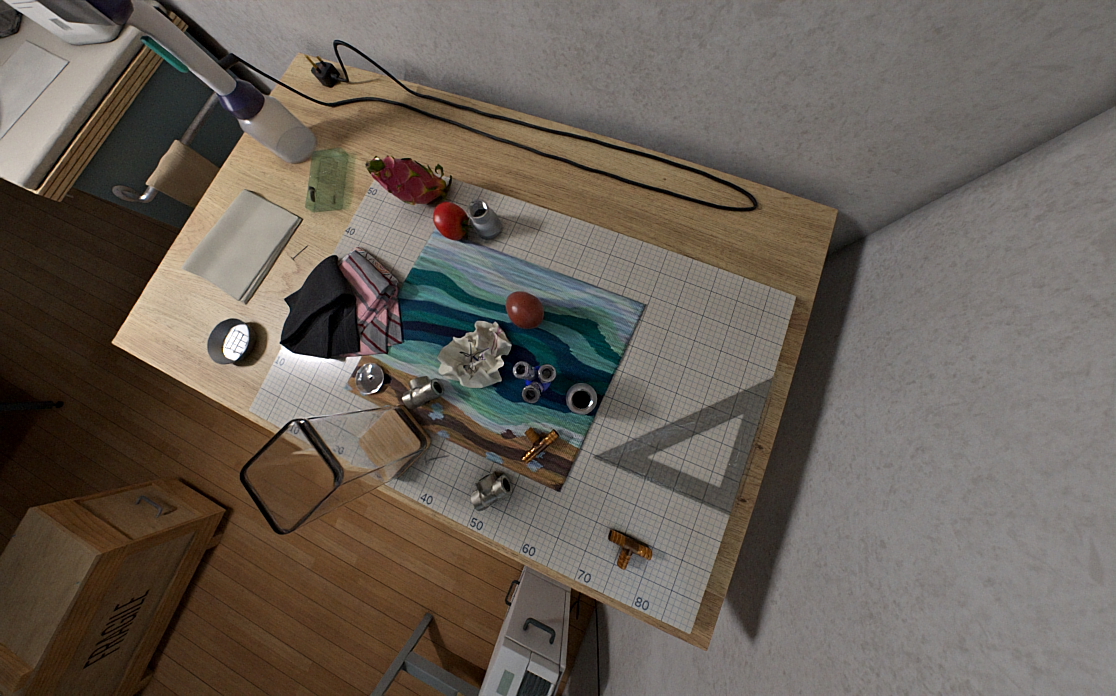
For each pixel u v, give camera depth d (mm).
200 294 496
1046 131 288
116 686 1068
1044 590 198
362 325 429
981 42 252
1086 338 223
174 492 1203
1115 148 245
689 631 348
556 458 390
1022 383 249
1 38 596
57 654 870
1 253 1615
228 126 764
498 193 468
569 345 415
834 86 326
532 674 675
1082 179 258
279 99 562
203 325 485
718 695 426
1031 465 227
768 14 292
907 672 248
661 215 468
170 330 487
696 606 352
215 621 1196
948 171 357
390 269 456
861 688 273
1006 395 256
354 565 1205
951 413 291
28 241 1617
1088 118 268
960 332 310
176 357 477
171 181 659
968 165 343
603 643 908
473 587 1164
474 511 387
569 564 369
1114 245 226
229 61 415
